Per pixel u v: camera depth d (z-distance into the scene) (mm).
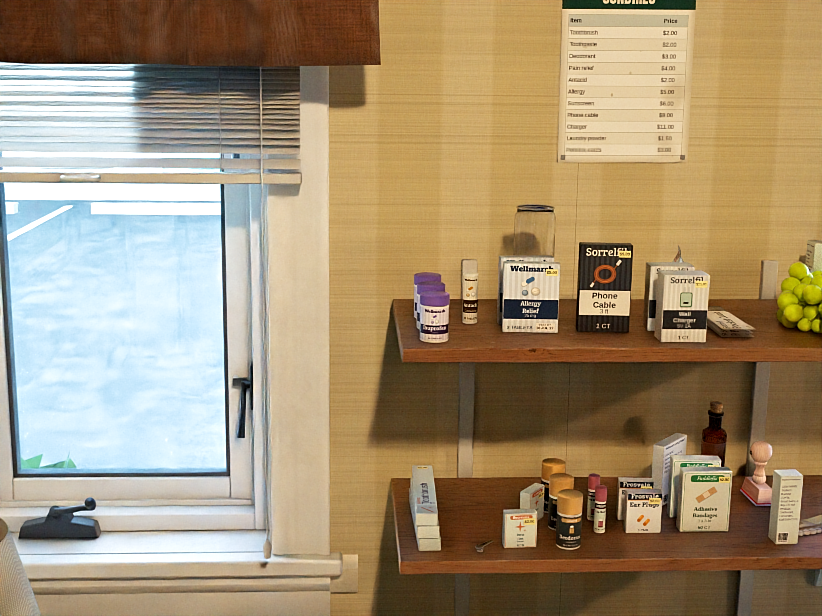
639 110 1754
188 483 1983
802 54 1753
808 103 1769
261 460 1929
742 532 1645
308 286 1770
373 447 1845
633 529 1636
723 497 1635
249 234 1888
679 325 1520
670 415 1861
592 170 1772
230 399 1956
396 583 1895
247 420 1965
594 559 1550
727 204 1795
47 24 1552
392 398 1830
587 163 1770
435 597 1904
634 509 1630
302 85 1708
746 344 1519
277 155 1726
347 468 1850
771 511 1616
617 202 1785
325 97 1709
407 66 1725
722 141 1774
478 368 1828
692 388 1854
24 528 1900
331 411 1829
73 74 1646
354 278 1787
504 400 1841
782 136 1778
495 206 1776
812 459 1890
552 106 1749
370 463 1850
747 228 1805
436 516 1559
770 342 1532
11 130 1666
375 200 1764
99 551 1862
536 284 1556
